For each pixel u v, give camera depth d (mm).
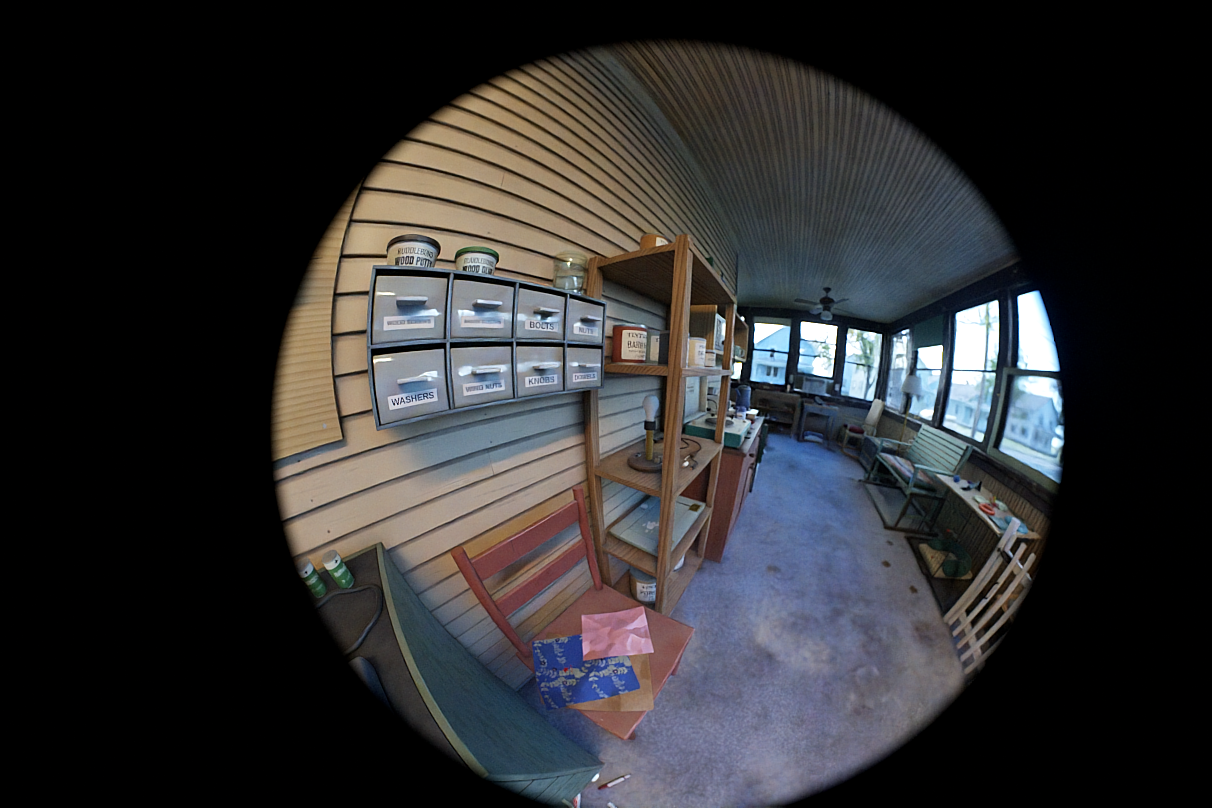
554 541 686
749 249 2064
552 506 667
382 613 109
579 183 440
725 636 869
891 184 541
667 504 644
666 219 871
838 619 847
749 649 785
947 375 1544
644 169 635
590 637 512
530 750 104
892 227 915
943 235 640
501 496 499
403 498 279
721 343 1279
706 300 902
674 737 403
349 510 170
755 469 2175
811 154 614
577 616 578
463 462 407
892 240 1065
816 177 787
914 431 2225
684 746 365
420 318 193
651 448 793
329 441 135
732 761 287
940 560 896
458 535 392
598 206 539
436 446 345
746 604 1052
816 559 1333
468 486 422
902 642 559
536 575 472
